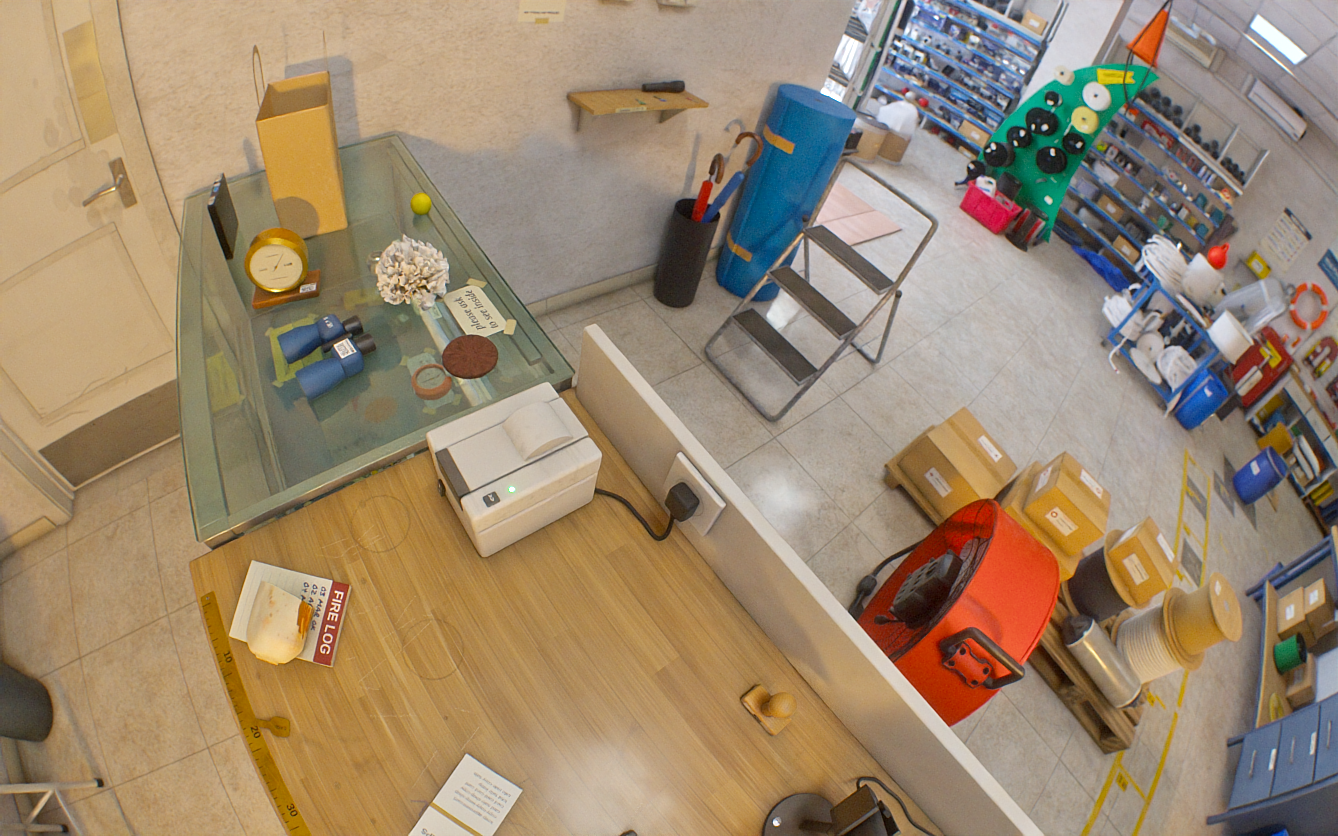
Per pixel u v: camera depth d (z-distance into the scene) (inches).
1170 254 110.91
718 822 18.05
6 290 24.61
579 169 69.09
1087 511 54.70
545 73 54.17
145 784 27.76
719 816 18.24
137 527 45.86
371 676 18.89
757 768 19.95
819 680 22.07
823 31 74.34
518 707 19.82
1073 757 52.13
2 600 28.95
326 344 26.55
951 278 130.42
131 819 23.96
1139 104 148.10
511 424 22.97
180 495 50.96
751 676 22.86
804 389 78.58
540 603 23.15
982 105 214.02
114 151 28.50
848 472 78.96
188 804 29.05
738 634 24.15
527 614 22.66
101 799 23.17
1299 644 52.19
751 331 82.21
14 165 19.37
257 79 33.36
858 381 93.13
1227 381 132.52
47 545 37.59
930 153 211.34
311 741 16.15
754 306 100.25
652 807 18.10
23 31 12.57
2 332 25.99
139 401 47.17
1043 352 119.61
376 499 24.30
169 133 30.10
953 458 69.50
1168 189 160.47
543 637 22.14
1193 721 55.98
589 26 52.35
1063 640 58.58
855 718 20.84
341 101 41.20
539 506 23.16
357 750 16.62
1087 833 43.53
